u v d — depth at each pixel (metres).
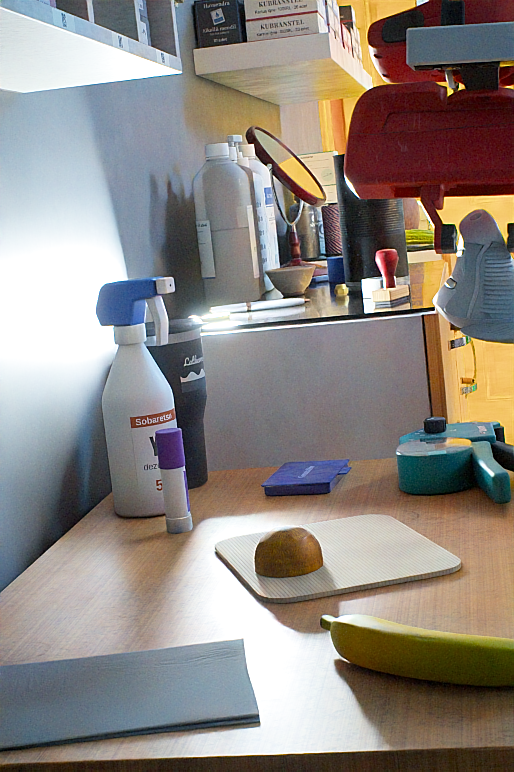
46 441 1.336
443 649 0.797
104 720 0.804
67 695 0.852
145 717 0.801
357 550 1.110
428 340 1.554
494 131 0.935
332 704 0.797
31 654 0.948
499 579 1.005
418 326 1.552
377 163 0.954
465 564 1.053
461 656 0.791
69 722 0.806
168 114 2.024
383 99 0.957
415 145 0.949
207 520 1.290
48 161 1.418
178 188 2.051
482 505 1.233
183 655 0.904
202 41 2.280
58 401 1.385
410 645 0.810
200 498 1.389
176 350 1.405
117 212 1.681
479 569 1.035
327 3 2.429
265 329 1.581
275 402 1.593
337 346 1.570
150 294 1.294
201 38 2.279
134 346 1.323
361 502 1.296
